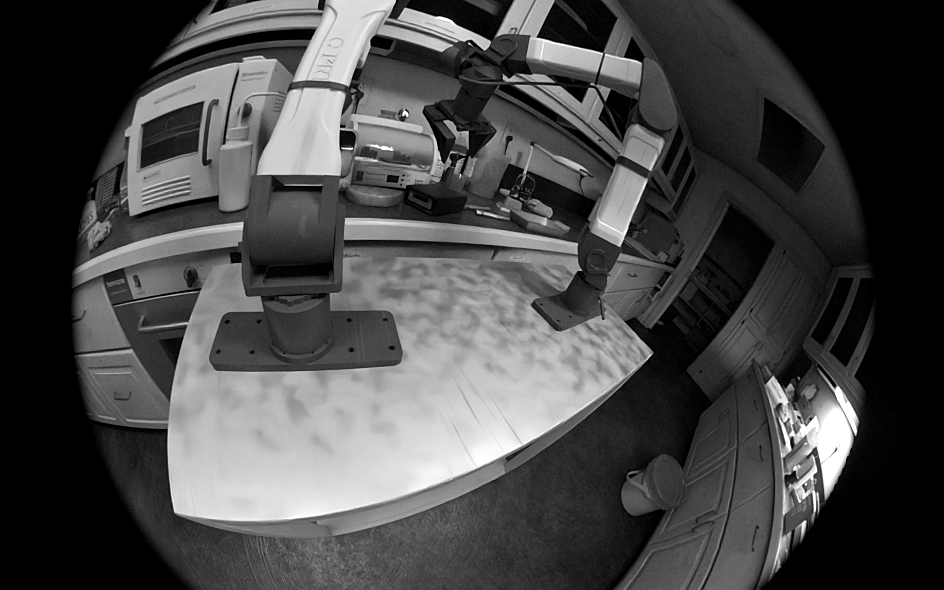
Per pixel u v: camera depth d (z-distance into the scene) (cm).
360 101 66.7
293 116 10.7
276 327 15.7
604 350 38.4
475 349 29.0
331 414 17.1
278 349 17.3
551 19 53.1
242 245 12.4
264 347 17.5
